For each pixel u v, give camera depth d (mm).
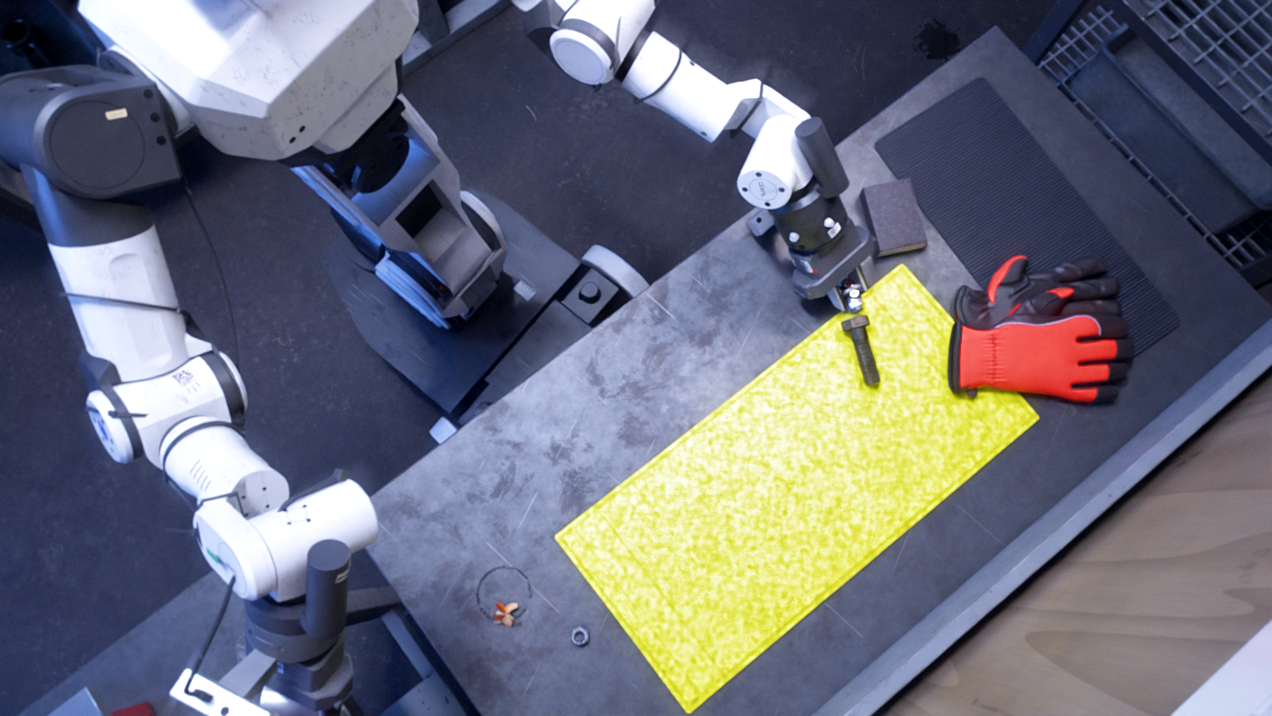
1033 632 950
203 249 2197
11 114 759
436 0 2134
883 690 1022
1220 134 1671
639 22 972
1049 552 1056
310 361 2133
